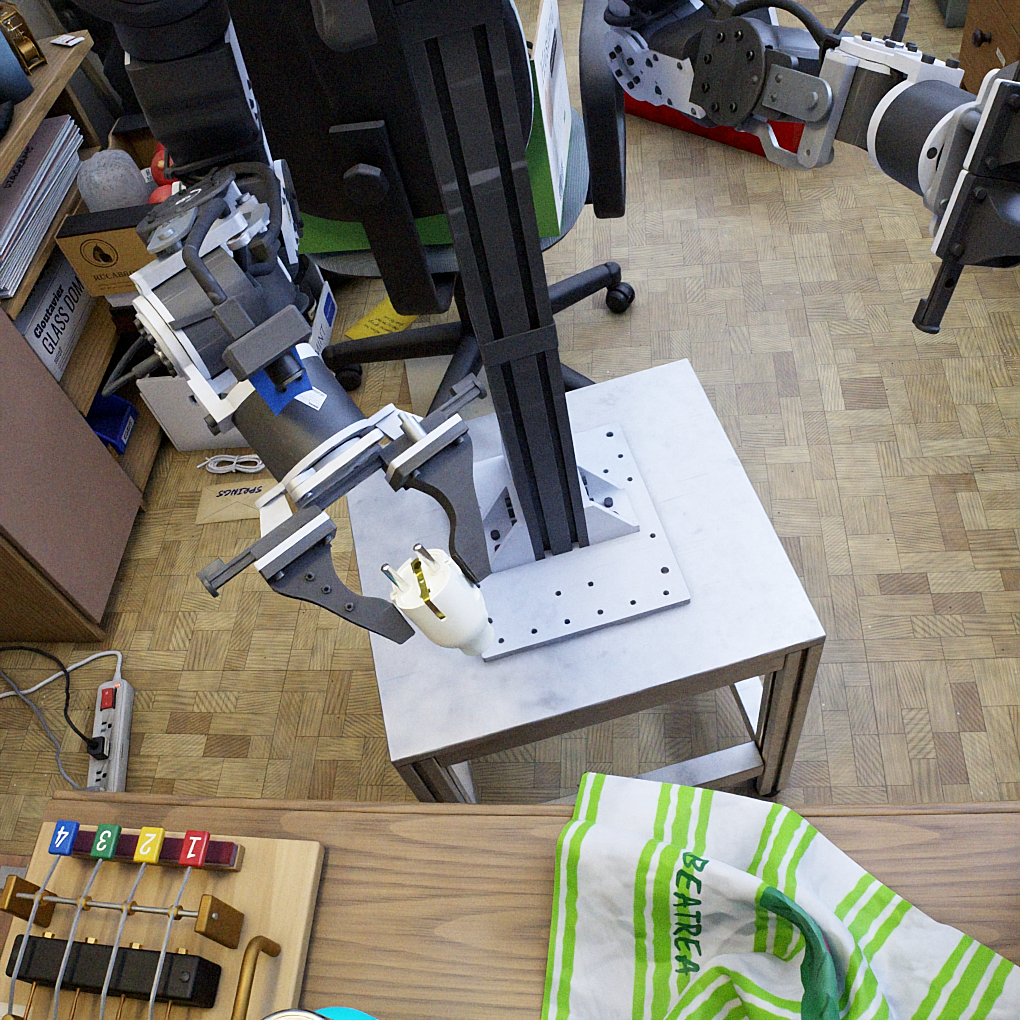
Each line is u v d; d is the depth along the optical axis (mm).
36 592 1498
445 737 920
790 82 526
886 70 494
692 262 1952
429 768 945
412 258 1248
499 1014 579
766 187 2058
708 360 1784
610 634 956
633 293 1877
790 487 1586
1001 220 421
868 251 1888
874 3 2457
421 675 964
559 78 1322
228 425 481
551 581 992
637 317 1882
